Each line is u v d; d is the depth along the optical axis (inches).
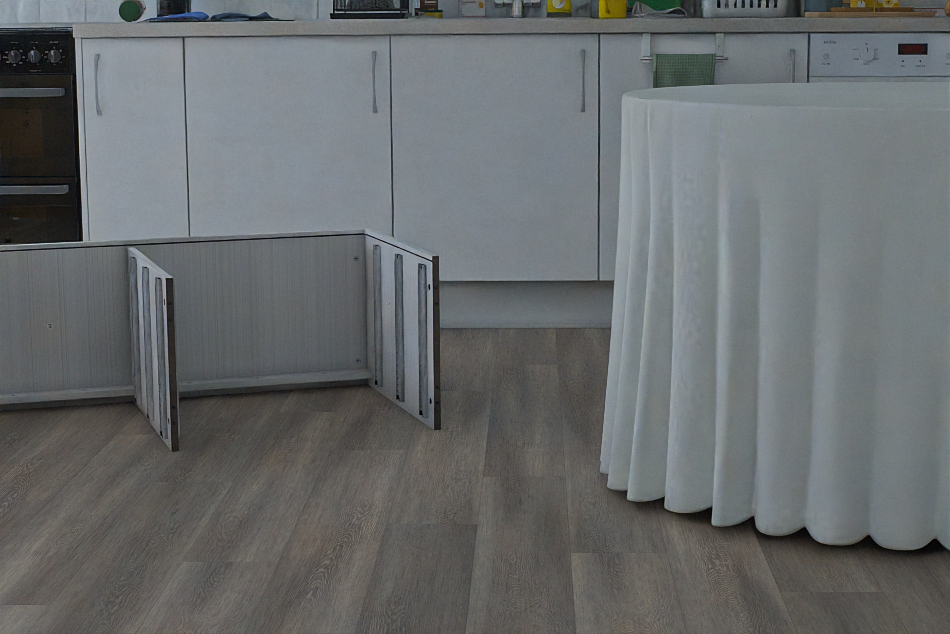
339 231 178.55
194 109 208.17
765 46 204.84
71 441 157.89
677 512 131.01
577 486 141.57
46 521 132.64
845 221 119.82
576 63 205.87
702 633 107.54
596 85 206.19
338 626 109.33
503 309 213.49
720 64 205.34
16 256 168.87
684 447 130.19
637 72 205.80
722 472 127.03
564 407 170.22
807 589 115.59
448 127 207.53
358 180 208.85
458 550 124.81
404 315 167.99
